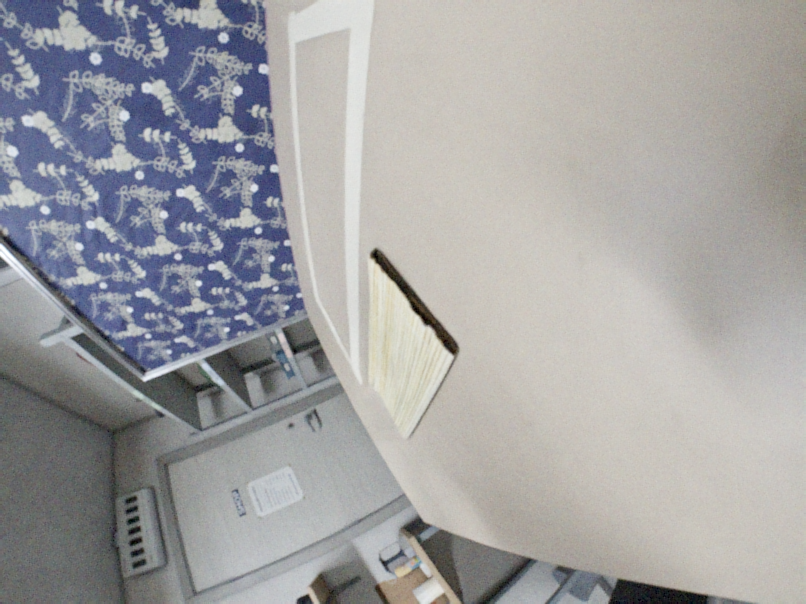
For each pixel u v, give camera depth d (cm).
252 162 52.4
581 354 9.3
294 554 95.1
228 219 58.2
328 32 16.7
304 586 84.6
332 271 40.1
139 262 48.8
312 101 25.1
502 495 18.2
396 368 27.4
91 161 29.7
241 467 121.8
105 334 51.8
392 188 17.5
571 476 11.2
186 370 124.3
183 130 38.4
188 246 55.5
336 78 18.6
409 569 76.5
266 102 44.7
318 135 26.7
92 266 40.6
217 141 44.3
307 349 172.2
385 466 136.7
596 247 7.6
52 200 27.8
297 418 149.6
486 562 100.4
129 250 45.4
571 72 5.8
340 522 111.3
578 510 11.1
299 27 21.4
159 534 81.8
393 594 80.3
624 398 7.9
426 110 12.0
